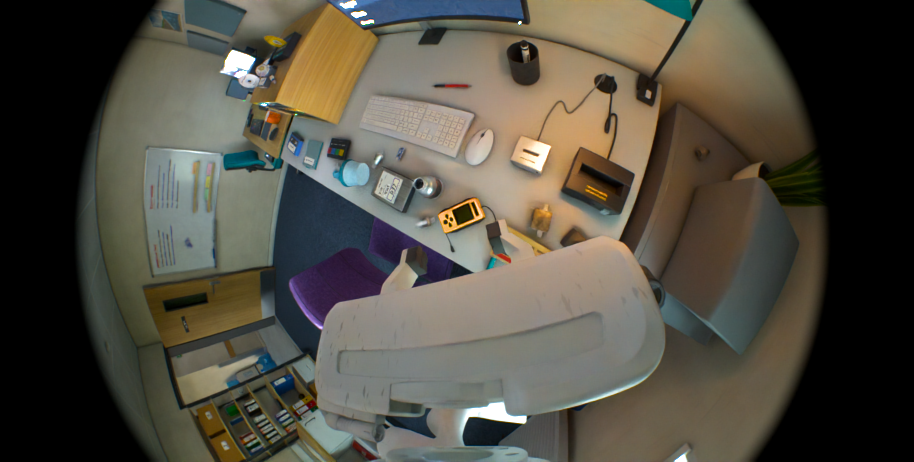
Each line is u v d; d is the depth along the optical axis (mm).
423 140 597
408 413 91
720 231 213
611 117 404
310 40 445
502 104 511
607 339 63
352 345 109
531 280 96
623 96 380
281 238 2355
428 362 90
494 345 84
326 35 478
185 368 1416
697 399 241
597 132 425
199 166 1153
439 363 87
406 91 624
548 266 97
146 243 693
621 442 415
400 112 617
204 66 684
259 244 2254
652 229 409
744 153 219
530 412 52
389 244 1019
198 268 1428
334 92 661
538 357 73
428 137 584
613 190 403
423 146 606
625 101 380
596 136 427
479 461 52
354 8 346
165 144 680
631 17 205
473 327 92
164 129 604
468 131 554
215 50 627
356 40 586
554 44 430
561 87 445
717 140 275
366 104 695
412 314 110
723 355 233
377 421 84
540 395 53
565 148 462
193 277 1375
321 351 113
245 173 1731
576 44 403
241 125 1429
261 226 2201
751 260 129
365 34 597
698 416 195
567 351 69
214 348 2293
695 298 237
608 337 63
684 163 348
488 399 68
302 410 1487
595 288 79
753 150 174
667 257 391
